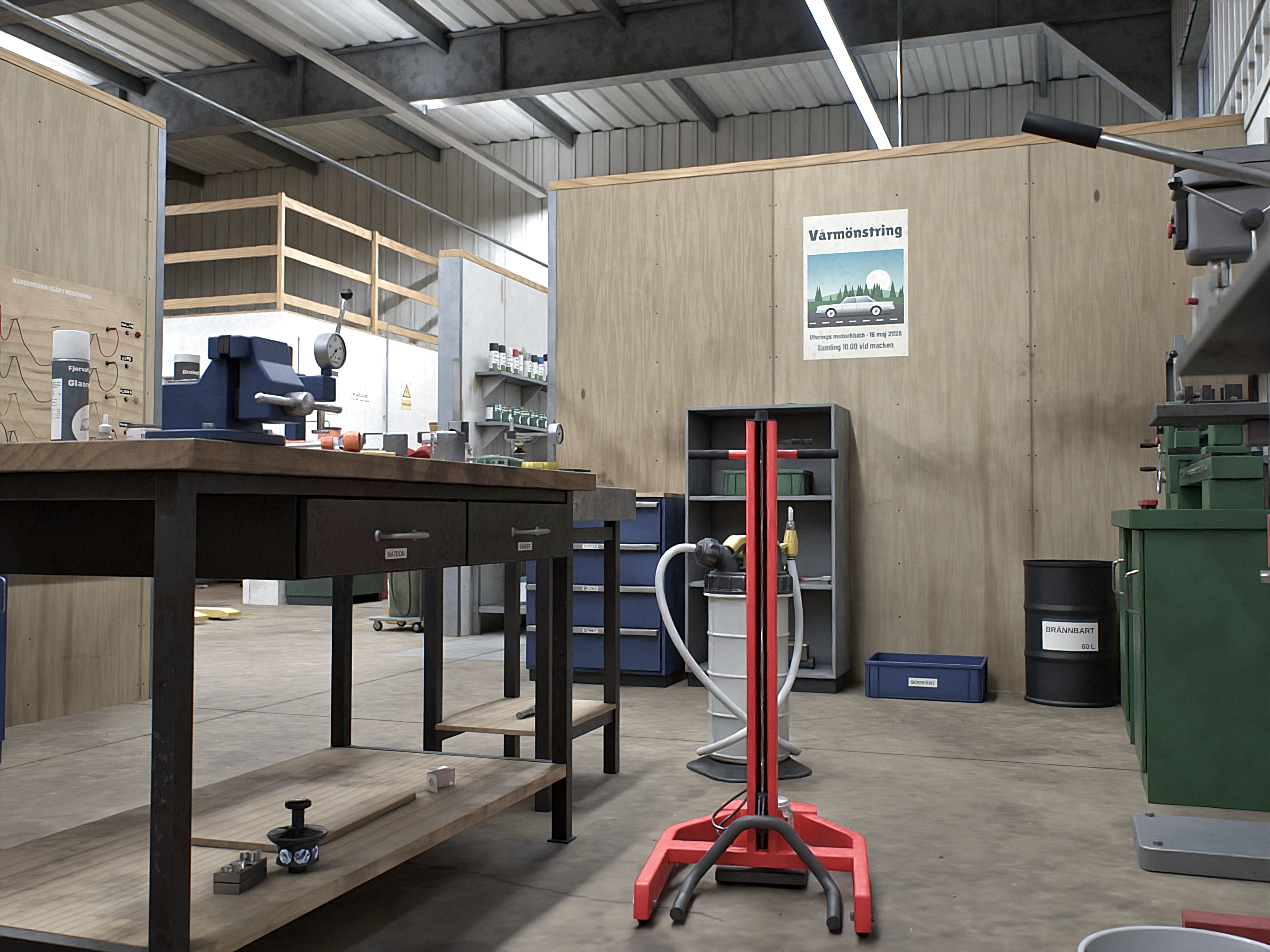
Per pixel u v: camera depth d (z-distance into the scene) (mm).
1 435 4517
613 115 12830
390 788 2703
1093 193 5501
